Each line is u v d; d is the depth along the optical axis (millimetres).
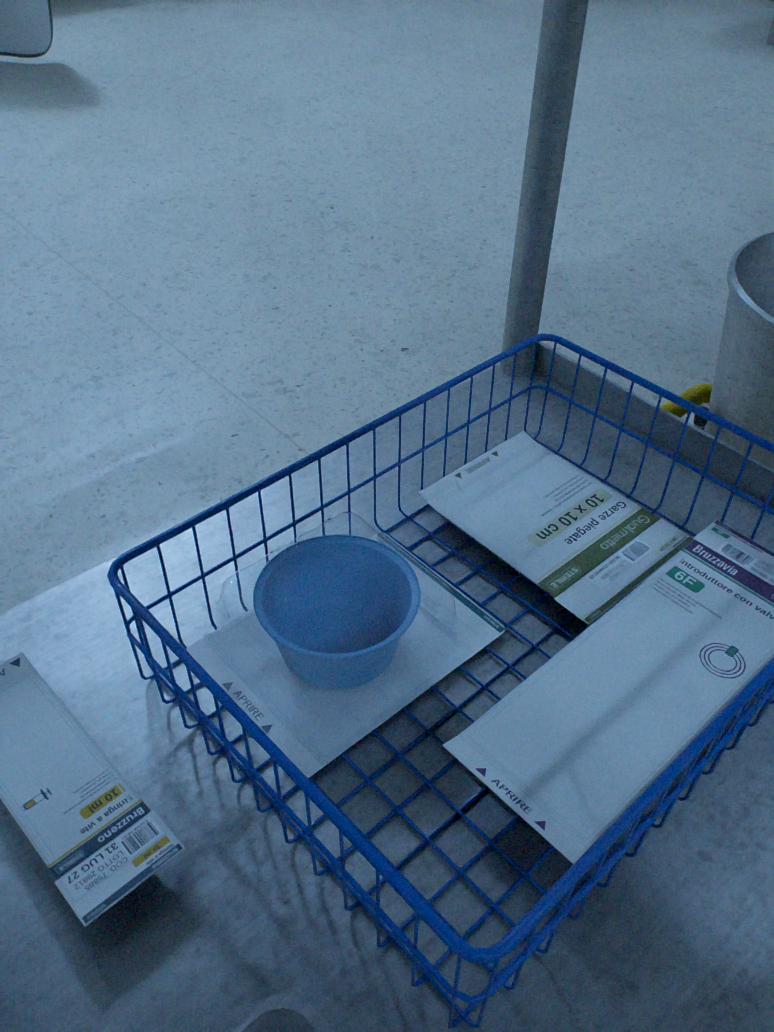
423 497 674
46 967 439
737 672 539
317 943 449
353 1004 428
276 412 1294
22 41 2471
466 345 1439
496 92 2392
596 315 1517
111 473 1185
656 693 526
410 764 520
